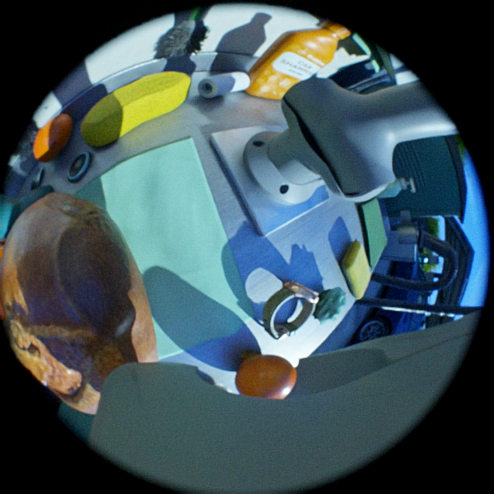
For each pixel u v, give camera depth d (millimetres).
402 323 1253
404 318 1291
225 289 173
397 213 370
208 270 163
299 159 125
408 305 370
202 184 162
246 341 189
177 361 156
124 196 130
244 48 83
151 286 147
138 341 71
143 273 144
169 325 154
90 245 52
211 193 168
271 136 157
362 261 242
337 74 145
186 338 160
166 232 148
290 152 126
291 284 186
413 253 1217
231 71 159
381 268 2216
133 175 132
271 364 149
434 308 193
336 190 112
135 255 139
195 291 158
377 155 64
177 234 150
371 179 76
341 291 204
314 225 223
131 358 58
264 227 178
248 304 187
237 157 163
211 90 142
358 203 282
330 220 238
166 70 94
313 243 222
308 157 115
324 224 232
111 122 75
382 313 1784
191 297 159
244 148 163
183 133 149
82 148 88
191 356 163
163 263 151
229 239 177
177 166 150
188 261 154
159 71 87
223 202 173
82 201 58
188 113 147
